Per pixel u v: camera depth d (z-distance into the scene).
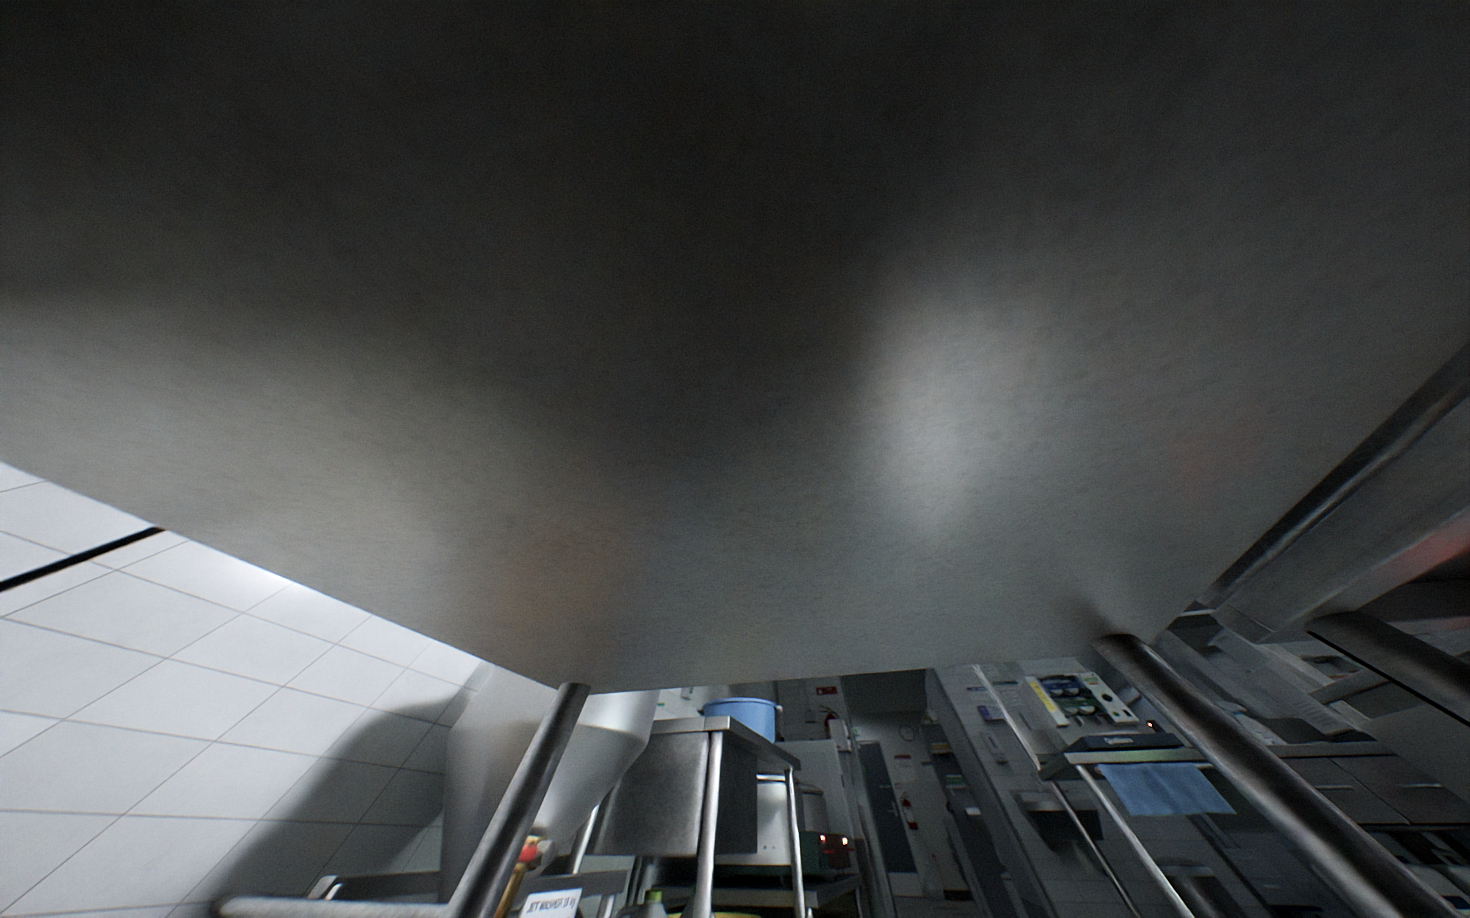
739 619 0.283
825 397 0.143
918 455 0.164
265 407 0.147
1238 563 0.242
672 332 0.125
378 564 0.229
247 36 0.079
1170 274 0.112
